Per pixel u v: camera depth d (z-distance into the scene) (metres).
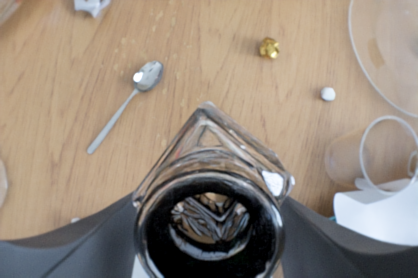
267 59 0.394
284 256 0.127
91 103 0.373
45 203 0.357
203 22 0.393
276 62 0.394
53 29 0.378
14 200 0.354
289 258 0.120
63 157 0.364
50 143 0.364
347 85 0.399
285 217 0.126
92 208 0.361
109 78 0.377
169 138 0.376
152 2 0.391
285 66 0.395
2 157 0.357
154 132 0.375
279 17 0.401
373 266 0.059
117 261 0.107
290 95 0.391
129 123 0.374
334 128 0.392
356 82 0.400
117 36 0.383
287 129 0.387
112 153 0.369
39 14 0.379
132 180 0.368
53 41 0.376
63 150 0.365
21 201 0.354
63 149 0.365
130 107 0.376
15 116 0.364
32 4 0.379
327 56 0.401
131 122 0.374
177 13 0.391
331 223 0.097
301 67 0.396
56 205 0.358
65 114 0.369
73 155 0.365
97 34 0.381
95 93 0.374
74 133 0.368
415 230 0.387
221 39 0.392
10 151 0.359
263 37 0.396
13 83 0.367
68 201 0.359
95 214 0.103
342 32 0.406
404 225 0.385
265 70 0.392
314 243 0.093
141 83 0.376
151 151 0.373
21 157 0.360
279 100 0.390
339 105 0.395
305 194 0.381
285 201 0.128
